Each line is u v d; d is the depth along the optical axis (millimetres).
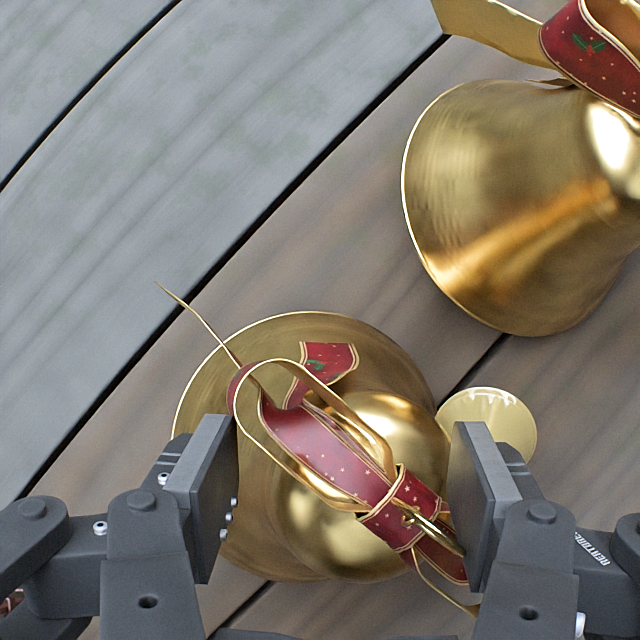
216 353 213
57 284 243
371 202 241
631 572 78
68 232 244
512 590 65
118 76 244
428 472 147
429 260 208
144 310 242
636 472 237
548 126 162
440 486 149
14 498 243
